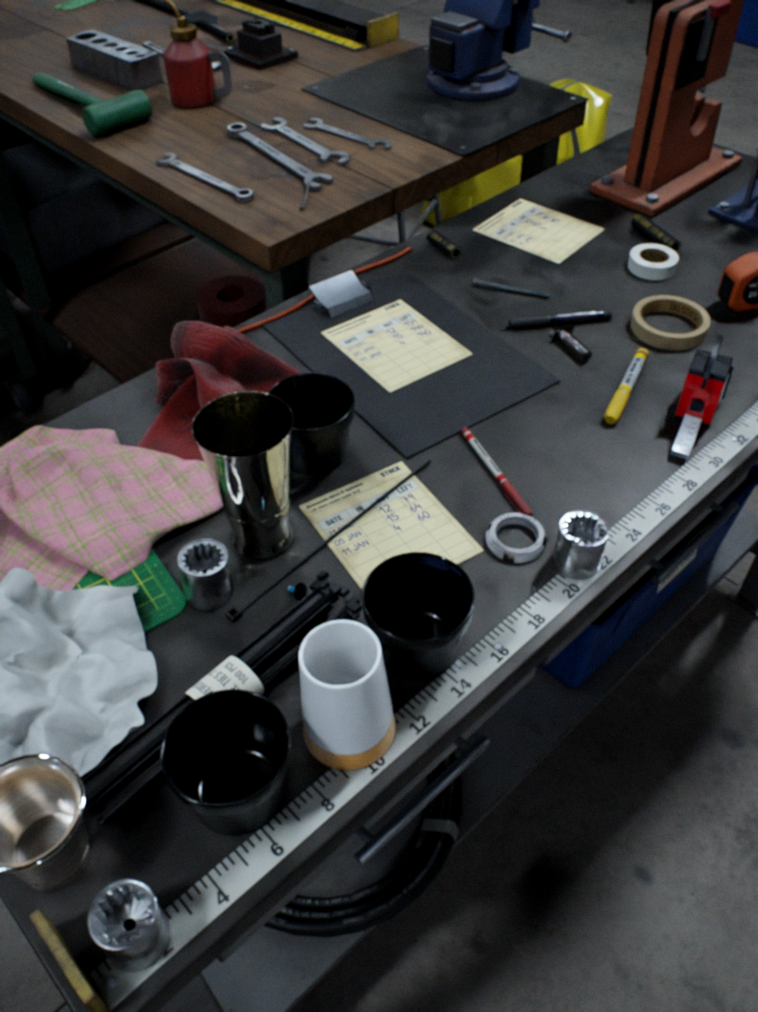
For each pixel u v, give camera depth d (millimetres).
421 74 1668
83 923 613
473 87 1558
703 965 1383
